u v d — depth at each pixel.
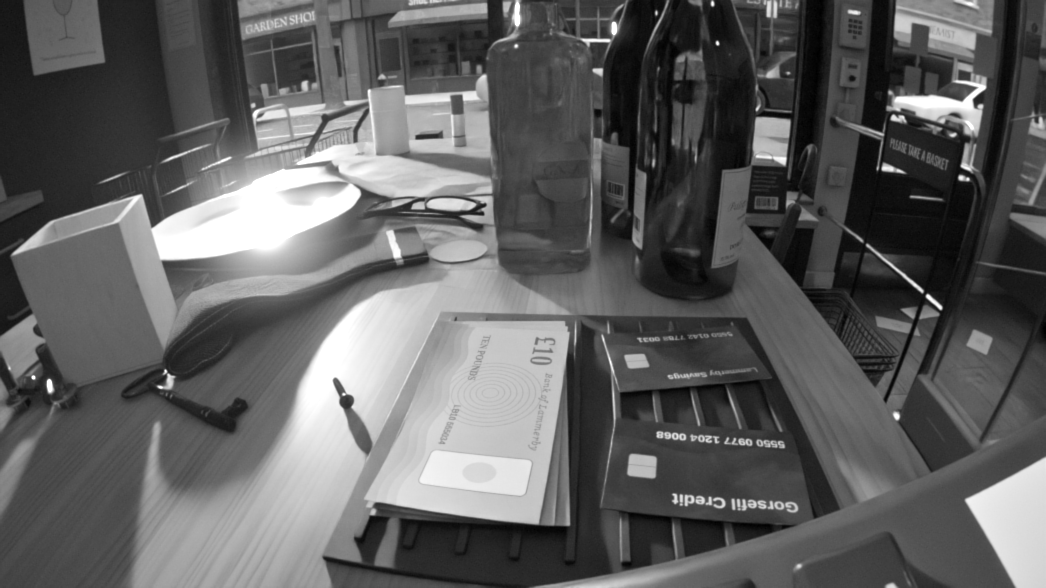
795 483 0.178
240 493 0.188
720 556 0.054
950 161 1.035
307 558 0.162
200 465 0.201
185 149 2.287
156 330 0.270
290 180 0.609
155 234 0.466
